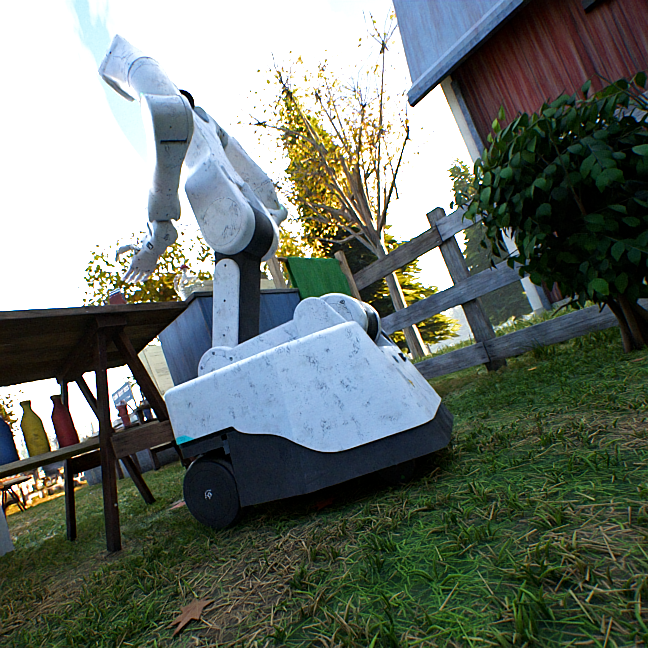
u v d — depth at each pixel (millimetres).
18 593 968
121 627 537
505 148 1379
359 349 792
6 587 1032
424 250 2531
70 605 733
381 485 813
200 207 1020
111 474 1091
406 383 786
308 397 781
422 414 748
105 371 1164
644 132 1139
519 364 2123
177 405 886
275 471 779
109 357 1658
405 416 741
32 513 4210
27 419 1162
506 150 1380
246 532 816
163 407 1252
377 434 740
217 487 879
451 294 2464
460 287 2415
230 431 841
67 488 1506
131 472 1695
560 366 1551
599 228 1166
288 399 787
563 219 1339
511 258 1583
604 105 1227
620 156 1078
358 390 769
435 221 2467
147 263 1218
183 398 881
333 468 742
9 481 5601
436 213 2453
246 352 994
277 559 613
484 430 991
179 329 1688
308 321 881
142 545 997
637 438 585
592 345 1944
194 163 1069
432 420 765
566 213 1350
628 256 1094
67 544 1399
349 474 734
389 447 736
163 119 786
